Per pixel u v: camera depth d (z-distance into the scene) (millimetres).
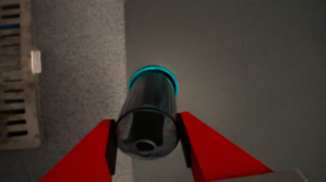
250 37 1415
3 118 286
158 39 1314
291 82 1447
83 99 339
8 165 313
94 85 343
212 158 98
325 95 1491
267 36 1437
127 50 1281
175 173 1284
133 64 1282
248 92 1389
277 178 77
